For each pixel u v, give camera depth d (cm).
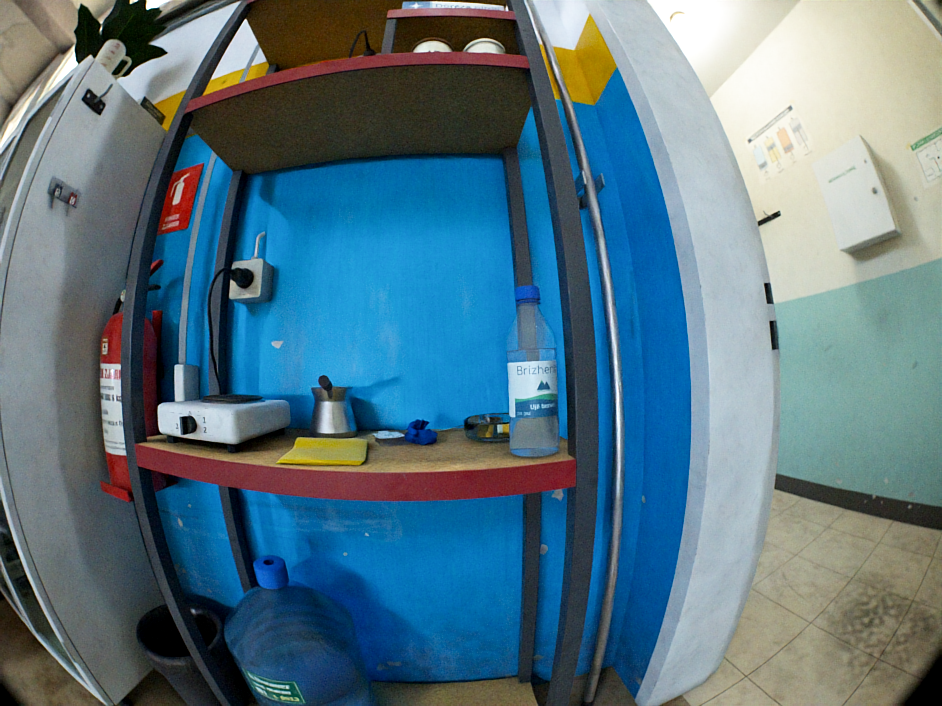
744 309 46.8
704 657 37.2
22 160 30.3
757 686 24.2
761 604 53.5
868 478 61.8
